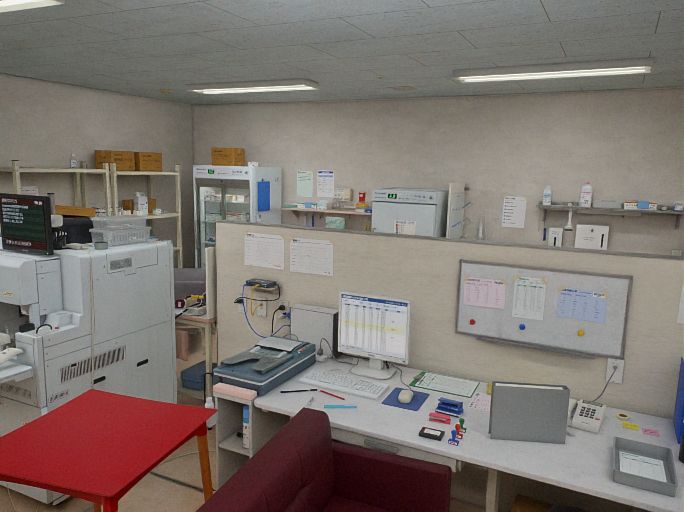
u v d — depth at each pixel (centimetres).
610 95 480.9
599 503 275.6
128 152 560.8
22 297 277.4
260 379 263.7
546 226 519.5
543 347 274.1
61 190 536.4
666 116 465.1
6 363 274.7
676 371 251.9
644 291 252.8
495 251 279.9
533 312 274.5
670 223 474.9
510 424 227.8
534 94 507.6
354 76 436.4
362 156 592.5
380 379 290.5
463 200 540.0
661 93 464.4
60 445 218.3
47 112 516.2
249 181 582.8
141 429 232.2
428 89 498.6
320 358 313.0
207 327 368.8
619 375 261.4
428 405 260.2
